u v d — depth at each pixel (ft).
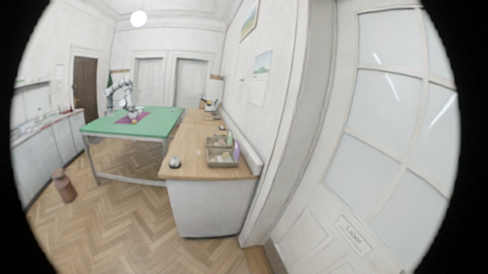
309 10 1.256
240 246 3.279
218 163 2.629
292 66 1.798
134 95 10.457
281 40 2.122
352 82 1.373
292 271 1.820
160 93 10.830
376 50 0.878
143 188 4.712
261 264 2.685
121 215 3.073
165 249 2.647
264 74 2.846
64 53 2.446
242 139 3.645
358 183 1.246
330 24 1.368
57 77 2.509
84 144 3.001
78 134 4.406
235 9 6.717
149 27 8.097
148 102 11.866
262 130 2.889
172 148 3.070
